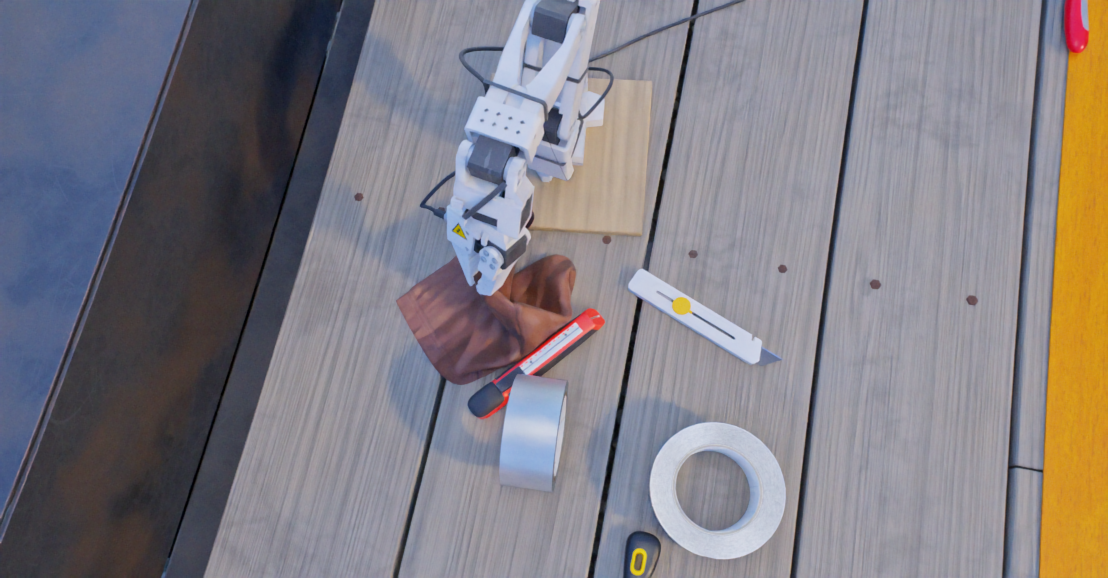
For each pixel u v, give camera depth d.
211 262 0.829
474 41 0.958
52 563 0.680
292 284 0.930
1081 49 0.898
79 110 0.707
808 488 0.807
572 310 0.866
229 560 0.819
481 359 0.837
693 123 0.915
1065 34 0.908
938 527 0.792
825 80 0.919
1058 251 0.853
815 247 0.870
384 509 0.823
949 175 0.883
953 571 0.781
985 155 0.887
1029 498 0.795
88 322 0.665
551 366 0.835
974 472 0.803
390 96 0.945
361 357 0.865
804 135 0.904
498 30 0.960
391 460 0.835
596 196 0.886
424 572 0.805
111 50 0.721
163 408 0.794
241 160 0.851
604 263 0.878
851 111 0.921
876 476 0.807
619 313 0.862
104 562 0.749
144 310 0.735
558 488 0.818
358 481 0.832
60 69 0.718
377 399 0.852
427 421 0.844
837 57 0.926
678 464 0.768
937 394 0.824
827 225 0.875
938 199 0.877
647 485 0.814
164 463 0.814
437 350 0.858
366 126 0.936
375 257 0.894
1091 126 0.886
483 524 0.813
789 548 0.792
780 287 0.860
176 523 0.859
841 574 0.785
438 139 0.927
